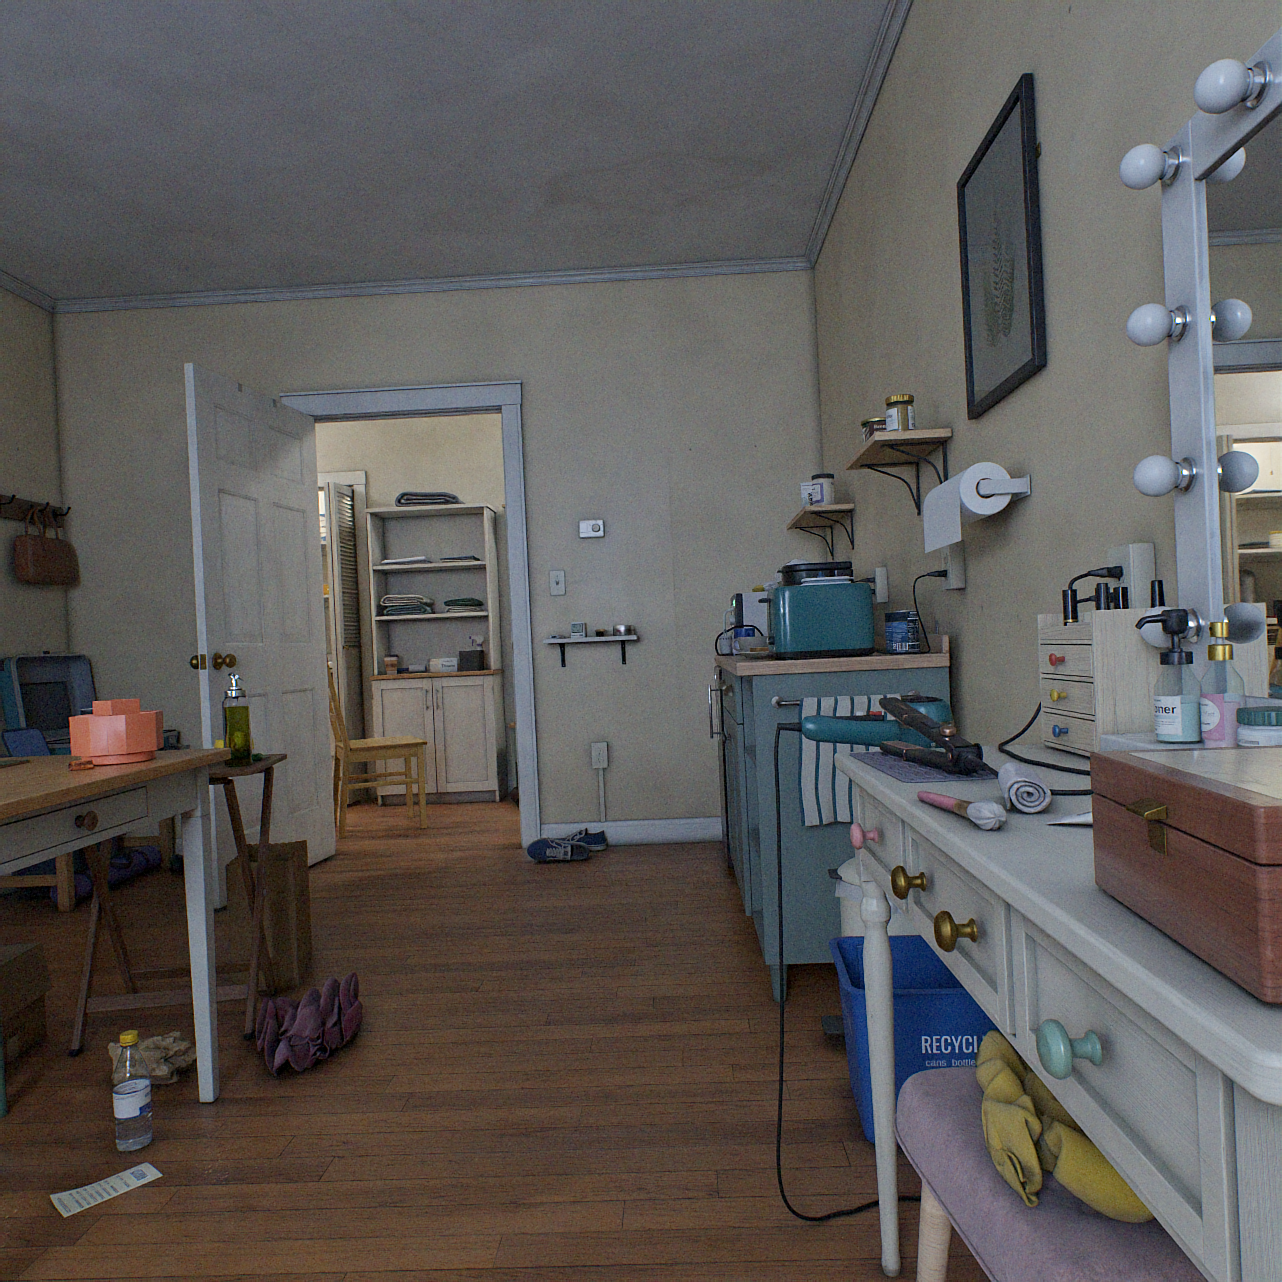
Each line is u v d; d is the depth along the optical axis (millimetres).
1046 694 1351
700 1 2585
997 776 1044
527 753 4433
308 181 3462
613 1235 1507
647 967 2742
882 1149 1378
